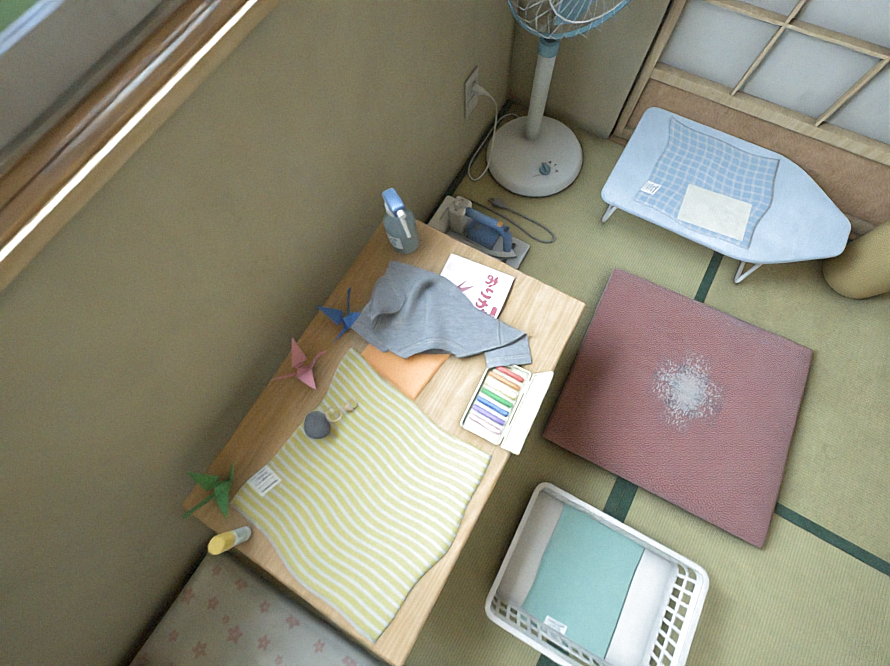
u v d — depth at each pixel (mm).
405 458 788
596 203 1352
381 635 700
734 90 1106
